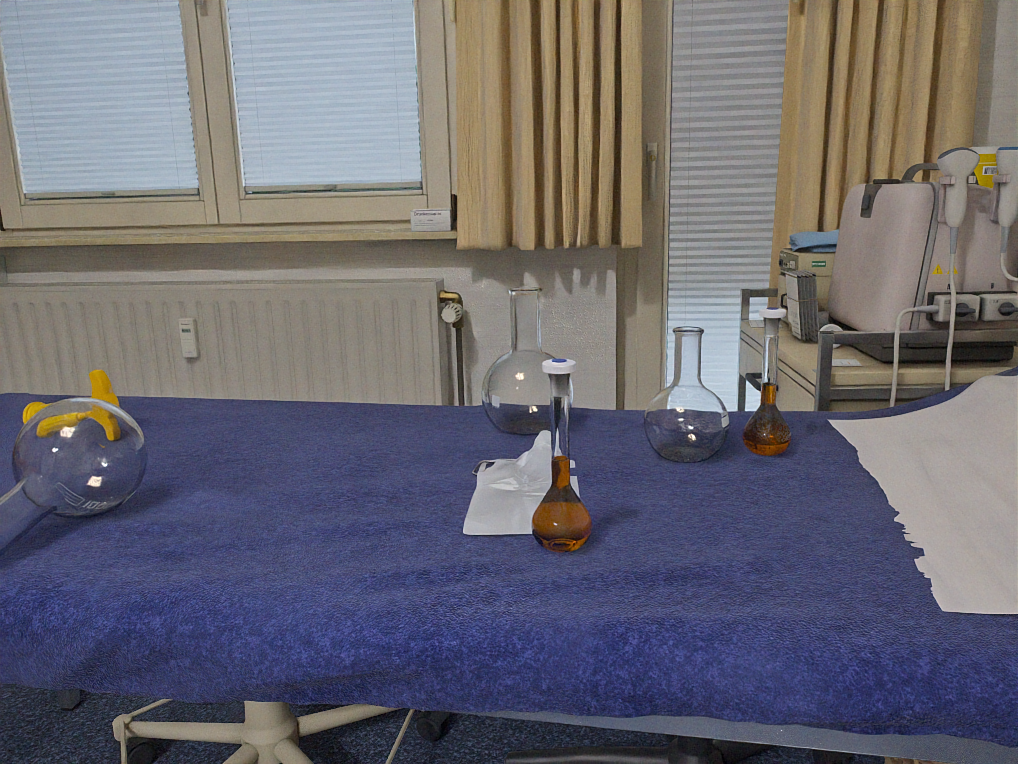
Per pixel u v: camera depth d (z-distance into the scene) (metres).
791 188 2.011
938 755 0.601
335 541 0.815
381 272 2.298
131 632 0.700
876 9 1.847
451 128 2.278
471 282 2.270
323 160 2.340
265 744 1.330
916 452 1.004
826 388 1.405
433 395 2.227
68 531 0.849
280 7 2.261
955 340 1.376
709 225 2.245
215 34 2.286
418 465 1.032
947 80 1.878
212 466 1.050
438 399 2.225
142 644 0.699
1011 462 0.894
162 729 1.401
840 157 1.922
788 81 1.943
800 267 1.786
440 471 1.008
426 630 0.658
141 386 2.342
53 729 1.557
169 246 2.364
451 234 2.126
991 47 1.968
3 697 1.662
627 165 1.994
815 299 1.657
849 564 0.736
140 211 2.435
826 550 0.762
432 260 2.270
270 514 0.883
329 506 0.906
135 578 0.745
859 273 1.557
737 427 1.147
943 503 0.852
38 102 2.414
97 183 2.448
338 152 2.332
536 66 2.036
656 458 1.028
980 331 1.371
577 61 2.001
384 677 0.662
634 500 0.898
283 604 0.698
